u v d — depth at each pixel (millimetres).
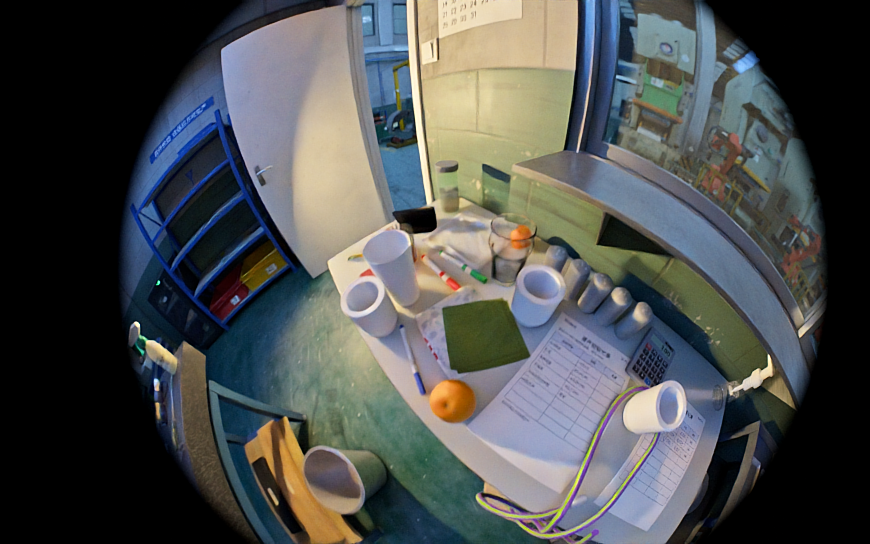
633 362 296
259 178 708
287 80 463
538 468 204
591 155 360
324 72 600
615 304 318
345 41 515
